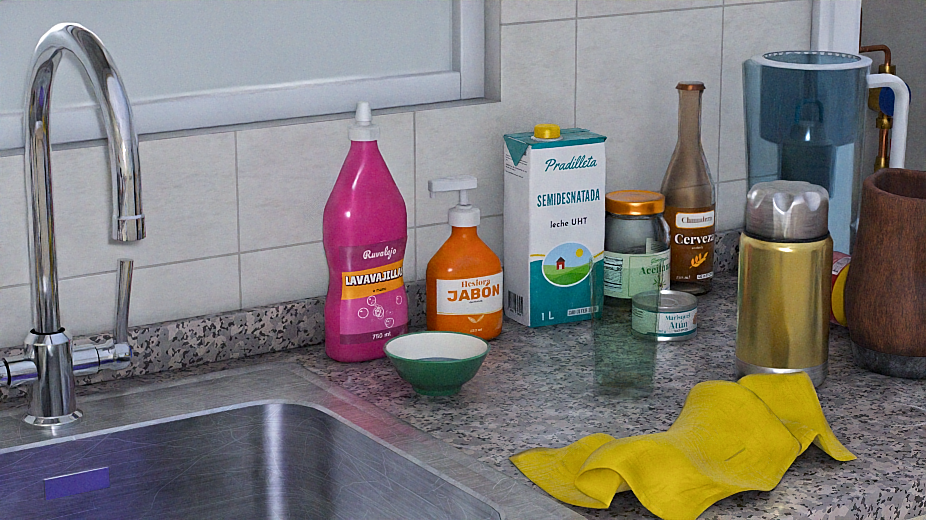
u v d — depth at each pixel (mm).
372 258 1867
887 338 1824
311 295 1953
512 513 1503
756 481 1560
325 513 1766
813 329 1784
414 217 2000
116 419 1718
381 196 1863
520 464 1607
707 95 2176
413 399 1779
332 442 1739
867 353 1849
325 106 1951
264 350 1916
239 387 1806
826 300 1789
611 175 2126
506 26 2012
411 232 2001
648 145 2146
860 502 1540
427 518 1611
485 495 1539
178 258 1864
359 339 1878
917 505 1577
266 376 1838
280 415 1773
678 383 1823
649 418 1726
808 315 1778
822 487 1562
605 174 2000
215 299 1895
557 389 1806
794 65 2046
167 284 1864
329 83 1958
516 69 2030
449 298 1927
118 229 1498
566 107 2075
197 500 1753
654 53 2124
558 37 2050
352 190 1850
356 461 1705
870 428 1699
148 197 1834
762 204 1767
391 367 1873
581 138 1981
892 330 1817
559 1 2042
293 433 1774
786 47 2224
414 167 1987
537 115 2057
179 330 1861
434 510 1600
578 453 1586
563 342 1952
